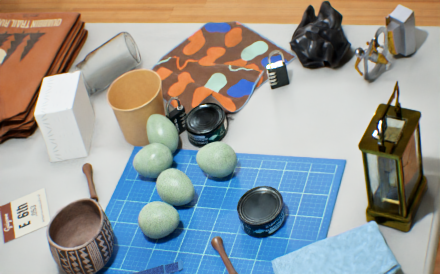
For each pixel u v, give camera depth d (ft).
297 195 5.620
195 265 5.415
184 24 7.158
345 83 6.251
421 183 5.350
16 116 6.527
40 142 6.555
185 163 6.044
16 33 7.274
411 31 6.193
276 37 6.778
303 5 11.392
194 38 6.989
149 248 5.592
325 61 6.460
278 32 6.815
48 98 6.236
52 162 6.372
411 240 5.186
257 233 5.421
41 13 7.340
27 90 6.676
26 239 5.899
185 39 7.007
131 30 7.267
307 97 6.239
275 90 6.365
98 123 6.553
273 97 6.318
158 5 12.120
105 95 6.761
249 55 6.694
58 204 6.061
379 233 5.154
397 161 4.979
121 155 6.258
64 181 6.206
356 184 5.584
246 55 6.702
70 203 5.617
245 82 6.453
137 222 5.768
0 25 7.386
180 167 6.029
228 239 5.499
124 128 6.218
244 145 6.051
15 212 6.094
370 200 5.270
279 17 11.330
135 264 5.526
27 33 7.236
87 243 5.354
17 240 5.911
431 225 5.230
